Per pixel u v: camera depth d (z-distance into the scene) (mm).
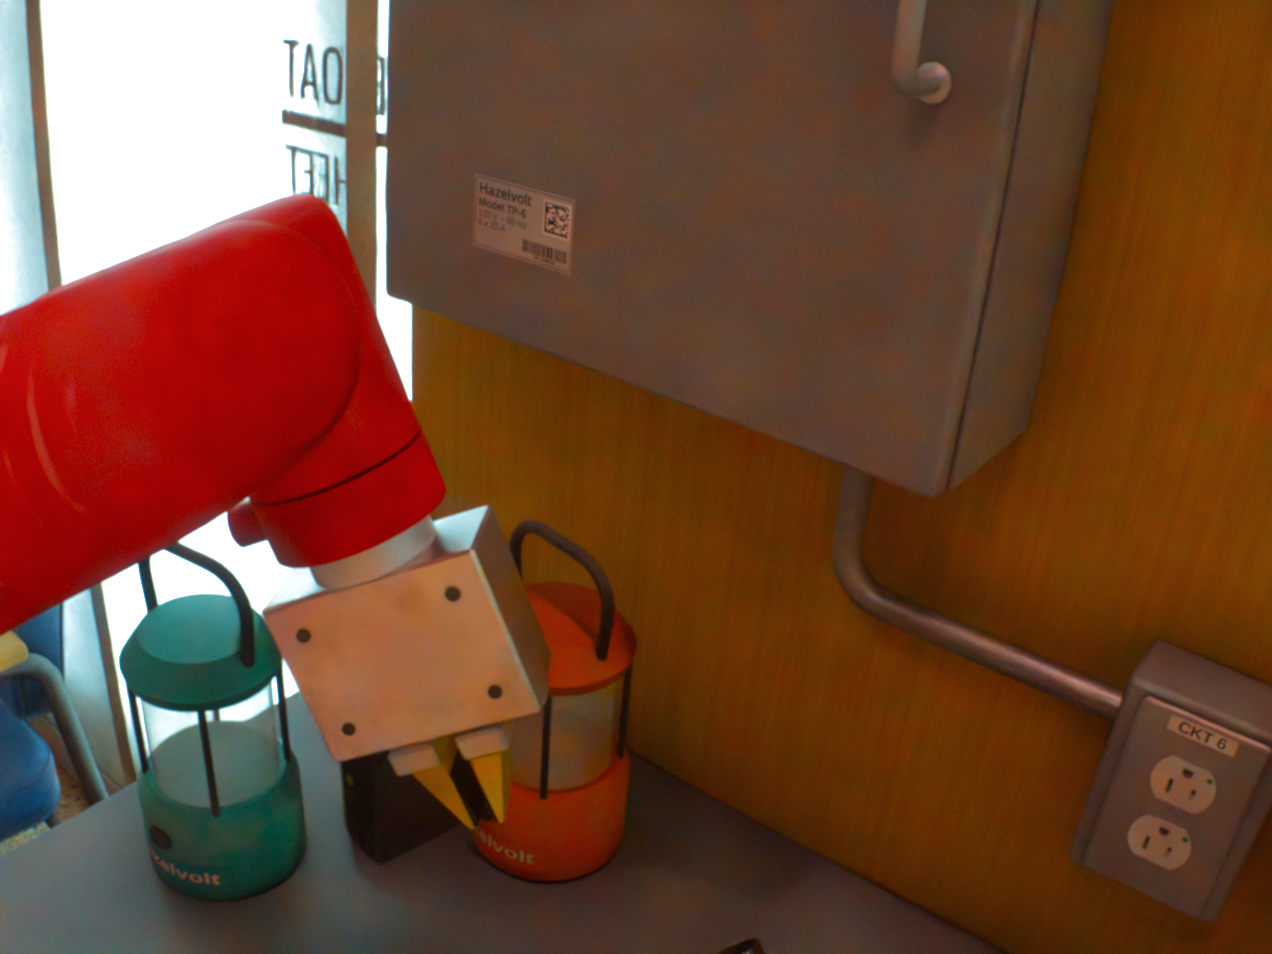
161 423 308
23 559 290
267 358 343
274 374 345
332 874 767
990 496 655
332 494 456
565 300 638
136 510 307
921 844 763
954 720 717
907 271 514
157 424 307
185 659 667
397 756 520
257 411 338
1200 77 514
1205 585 593
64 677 1305
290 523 462
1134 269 565
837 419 560
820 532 733
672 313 598
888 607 682
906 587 708
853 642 745
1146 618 619
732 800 856
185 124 1154
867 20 485
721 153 550
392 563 481
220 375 326
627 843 816
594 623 731
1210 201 531
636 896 774
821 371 557
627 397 791
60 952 681
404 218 693
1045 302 579
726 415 599
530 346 665
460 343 871
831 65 502
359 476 460
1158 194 545
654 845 816
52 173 1351
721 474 765
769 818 839
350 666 498
